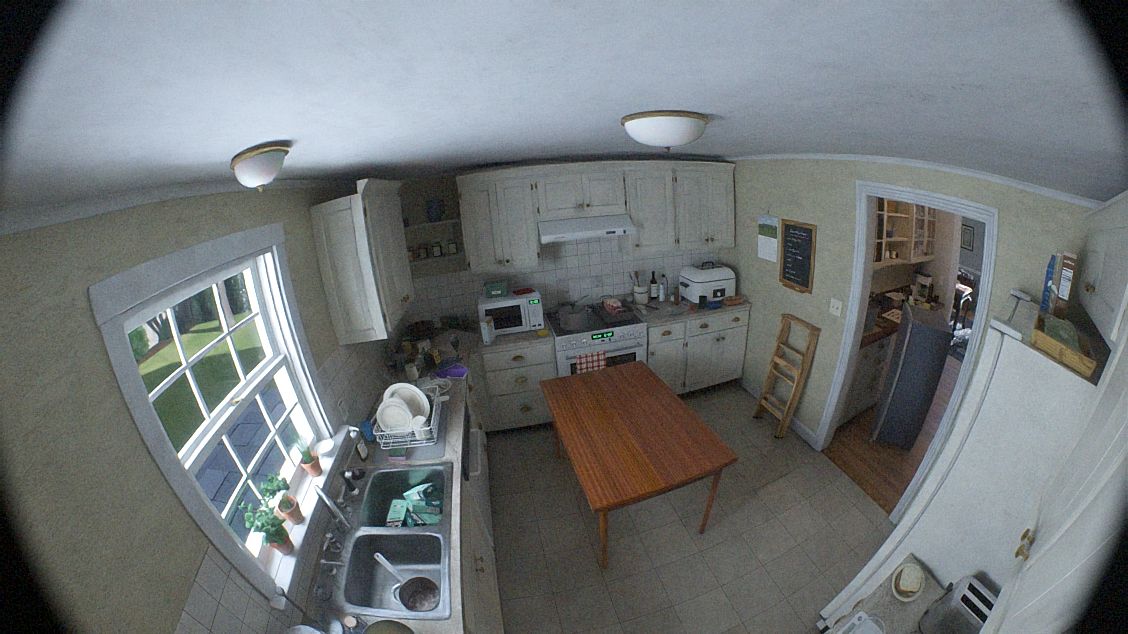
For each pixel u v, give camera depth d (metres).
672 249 3.130
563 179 2.755
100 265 0.199
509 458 2.815
